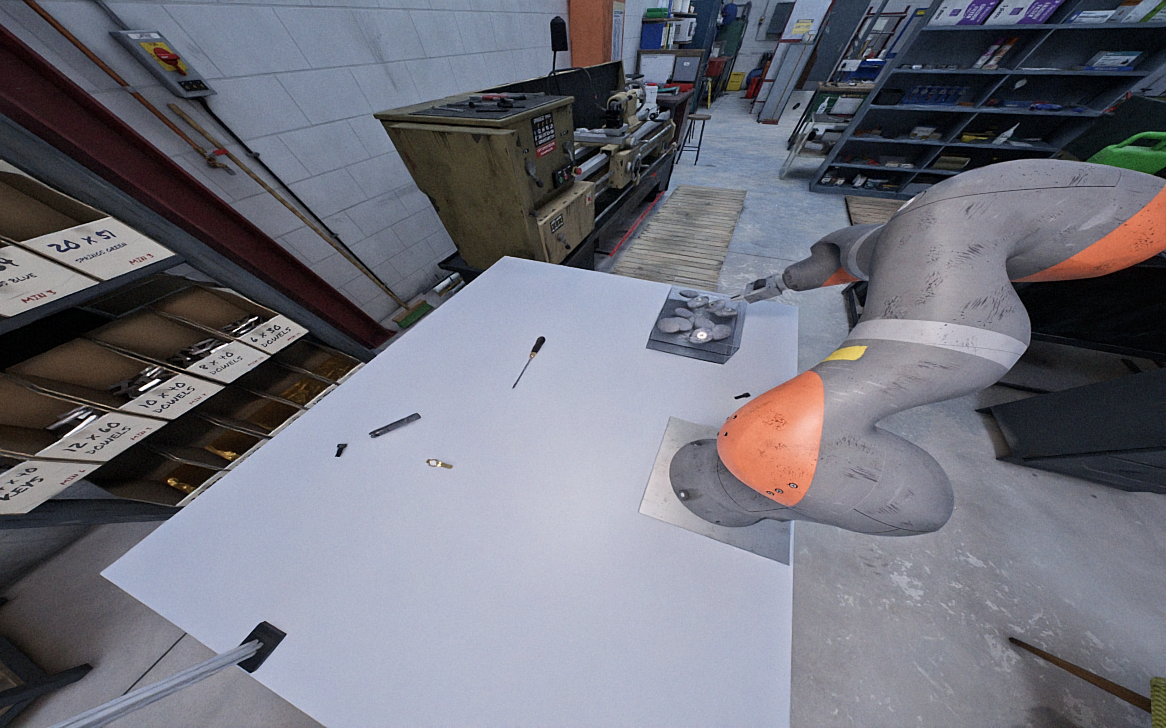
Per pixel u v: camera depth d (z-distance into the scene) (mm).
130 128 864
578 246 1889
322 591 550
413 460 715
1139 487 1195
